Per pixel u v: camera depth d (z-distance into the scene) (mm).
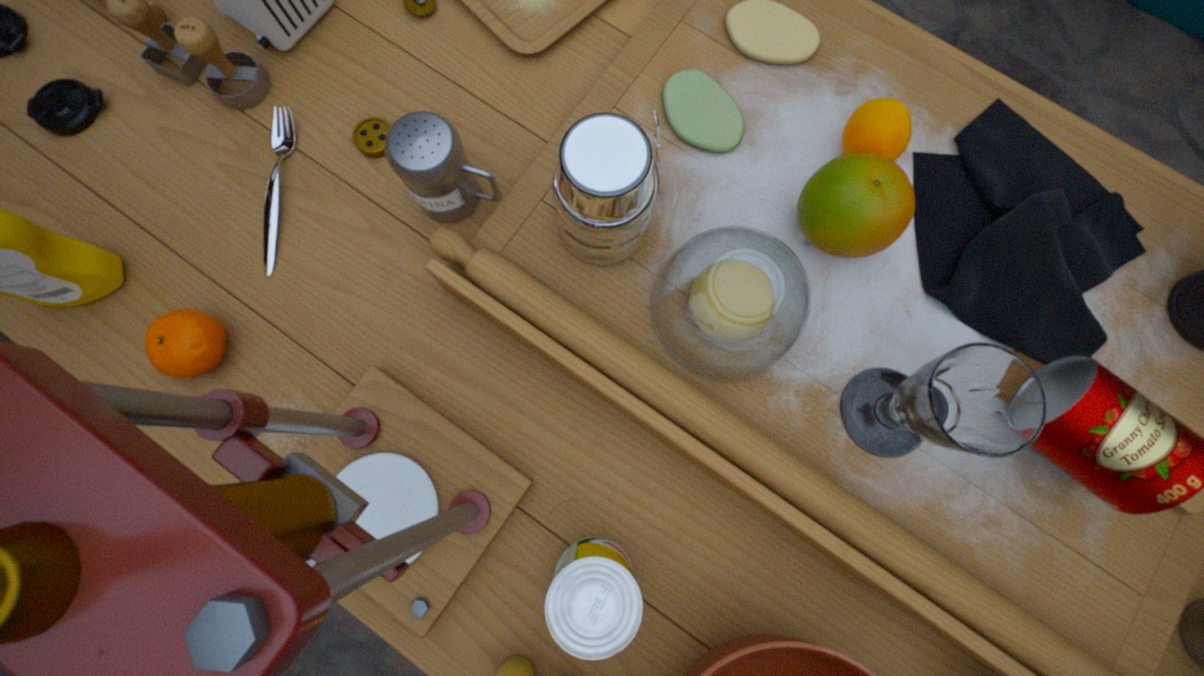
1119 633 487
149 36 576
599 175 424
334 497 338
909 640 505
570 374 523
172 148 604
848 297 549
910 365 535
